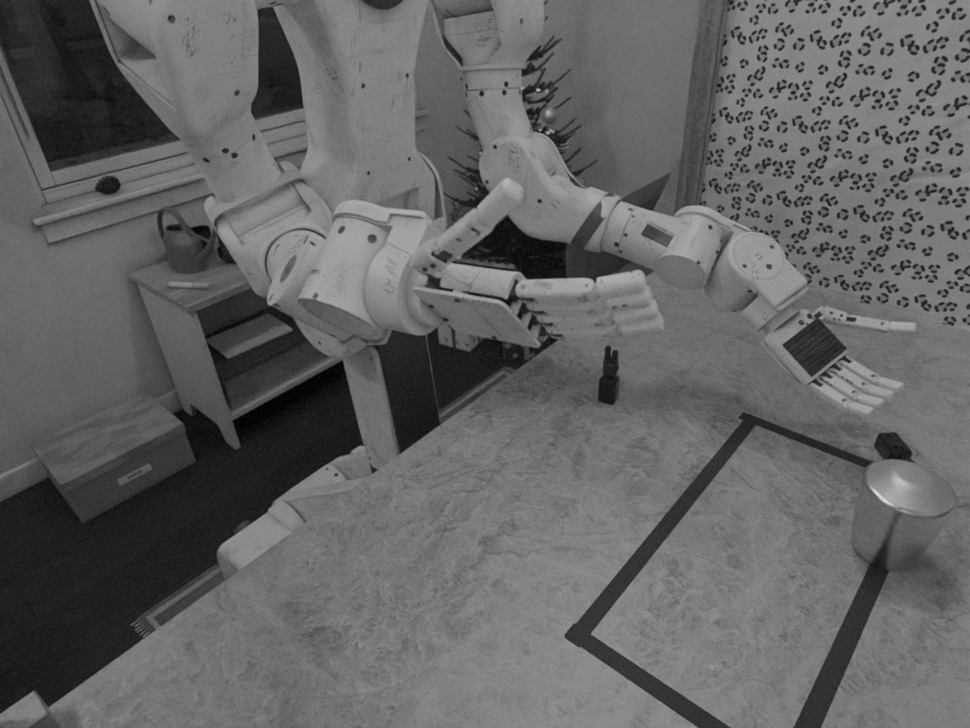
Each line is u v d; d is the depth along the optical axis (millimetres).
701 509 853
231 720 646
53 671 1567
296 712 650
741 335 1204
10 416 2009
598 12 2690
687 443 961
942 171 1106
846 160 1192
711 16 1196
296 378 2338
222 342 2269
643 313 446
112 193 2029
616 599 744
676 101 2640
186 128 674
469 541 824
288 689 671
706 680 660
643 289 416
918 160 1121
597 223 941
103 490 1978
